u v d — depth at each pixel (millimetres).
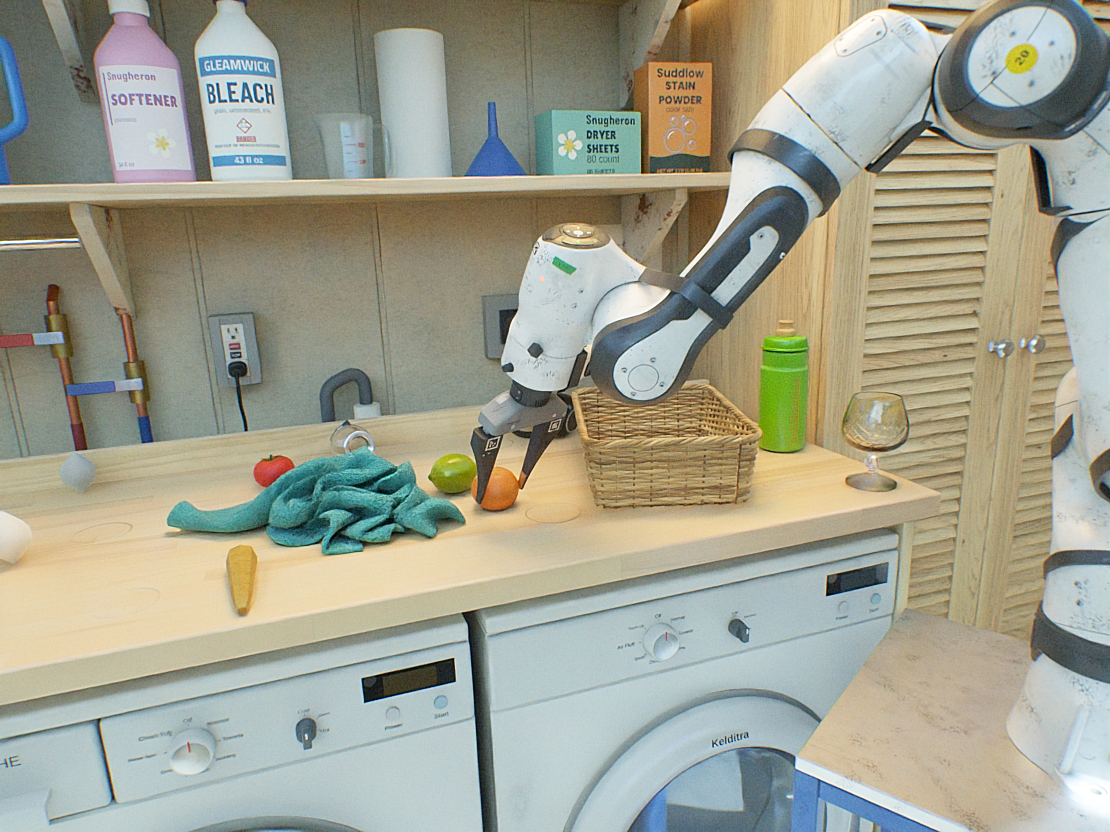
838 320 1195
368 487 960
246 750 799
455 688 866
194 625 733
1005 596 1484
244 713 789
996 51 557
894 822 701
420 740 871
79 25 1101
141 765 766
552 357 826
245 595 757
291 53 1249
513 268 1457
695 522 935
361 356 1399
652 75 1295
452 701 869
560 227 790
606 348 736
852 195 1151
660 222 1356
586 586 851
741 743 978
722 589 964
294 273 1328
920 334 1273
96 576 851
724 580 962
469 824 920
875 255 1194
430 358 1443
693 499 985
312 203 1288
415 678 845
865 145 673
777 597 996
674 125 1326
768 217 674
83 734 740
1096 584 670
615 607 919
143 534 968
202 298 1288
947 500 1382
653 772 940
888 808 701
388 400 1435
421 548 891
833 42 670
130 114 1052
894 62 637
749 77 1307
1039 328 1345
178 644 714
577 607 898
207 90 1076
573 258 761
